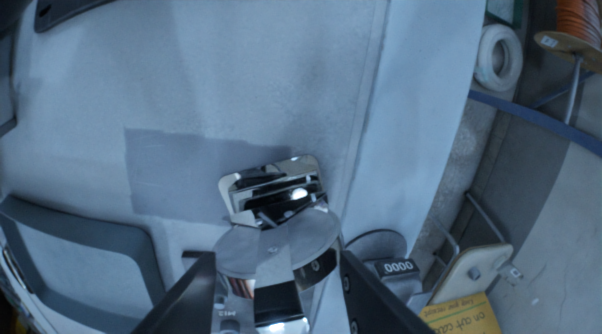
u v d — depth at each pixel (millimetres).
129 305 193
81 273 167
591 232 575
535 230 877
